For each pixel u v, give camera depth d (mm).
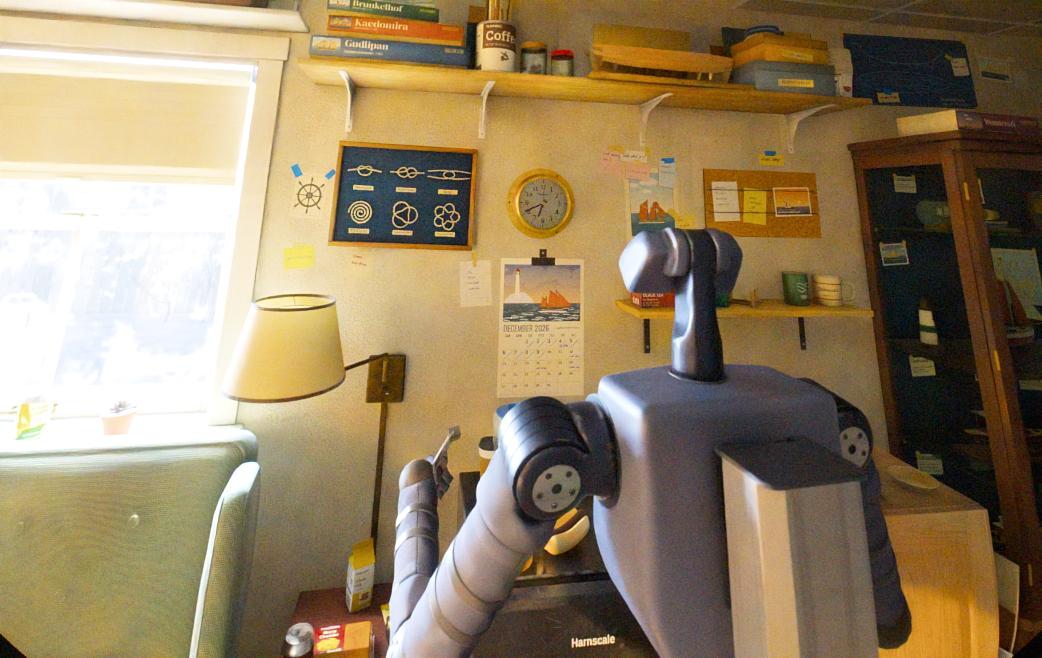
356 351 1530
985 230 1513
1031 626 1280
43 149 1519
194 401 1504
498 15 1591
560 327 1642
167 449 1196
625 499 612
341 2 1492
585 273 1697
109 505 1126
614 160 1796
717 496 595
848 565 511
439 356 1567
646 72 1635
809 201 1882
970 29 2158
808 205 1877
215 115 1623
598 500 673
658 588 557
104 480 1144
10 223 1522
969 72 2147
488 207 1690
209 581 969
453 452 1517
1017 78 2185
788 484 512
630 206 1771
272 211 1574
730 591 571
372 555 1347
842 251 1873
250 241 1530
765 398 645
